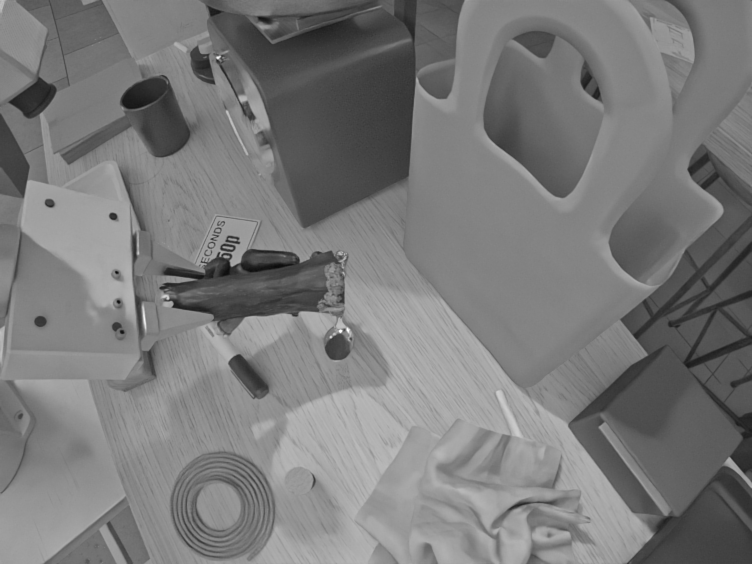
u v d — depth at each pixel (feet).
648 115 0.481
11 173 0.463
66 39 7.392
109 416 1.252
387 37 1.182
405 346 1.411
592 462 1.222
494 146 0.804
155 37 5.940
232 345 1.357
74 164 1.813
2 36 0.340
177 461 1.199
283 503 1.159
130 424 1.245
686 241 0.865
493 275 1.091
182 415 1.273
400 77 1.289
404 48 1.215
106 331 0.672
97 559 3.164
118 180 1.669
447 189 1.056
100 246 0.751
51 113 1.882
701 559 1.054
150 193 1.713
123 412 1.262
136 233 0.865
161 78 1.643
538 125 1.098
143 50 5.983
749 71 0.576
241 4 0.823
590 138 0.971
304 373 1.359
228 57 1.190
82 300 0.663
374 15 1.221
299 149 1.282
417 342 1.418
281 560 1.075
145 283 1.501
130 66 2.064
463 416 1.301
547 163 1.155
